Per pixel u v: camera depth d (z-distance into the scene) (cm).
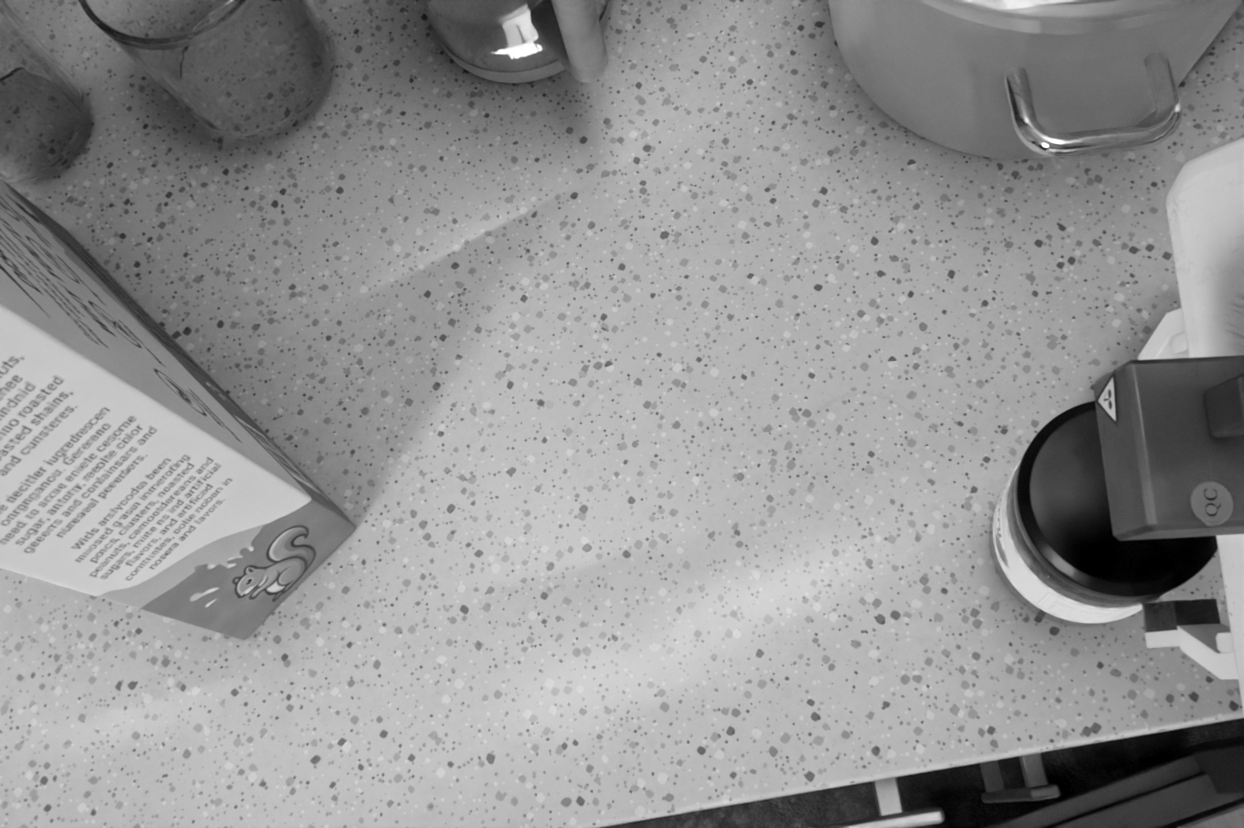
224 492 43.1
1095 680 47.9
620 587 51.1
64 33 62.4
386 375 55.1
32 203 56.3
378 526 53.1
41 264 41.6
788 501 51.3
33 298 34.4
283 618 52.5
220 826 50.4
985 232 53.6
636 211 55.8
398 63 59.5
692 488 52.0
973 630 49.0
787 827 133.9
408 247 56.7
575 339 54.5
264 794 50.5
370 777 50.2
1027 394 51.4
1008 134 51.6
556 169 56.9
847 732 48.5
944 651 48.9
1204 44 48.3
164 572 43.7
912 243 53.8
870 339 52.9
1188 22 44.1
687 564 51.1
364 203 57.6
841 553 50.5
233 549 46.3
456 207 57.0
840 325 53.2
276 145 59.1
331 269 56.9
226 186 58.8
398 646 51.6
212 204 58.6
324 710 51.2
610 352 54.1
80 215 59.3
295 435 54.8
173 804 50.8
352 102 59.2
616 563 51.4
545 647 50.8
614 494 52.3
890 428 51.7
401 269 56.4
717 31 57.9
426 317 55.6
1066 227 53.2
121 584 42.1
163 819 50.7
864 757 48.1
